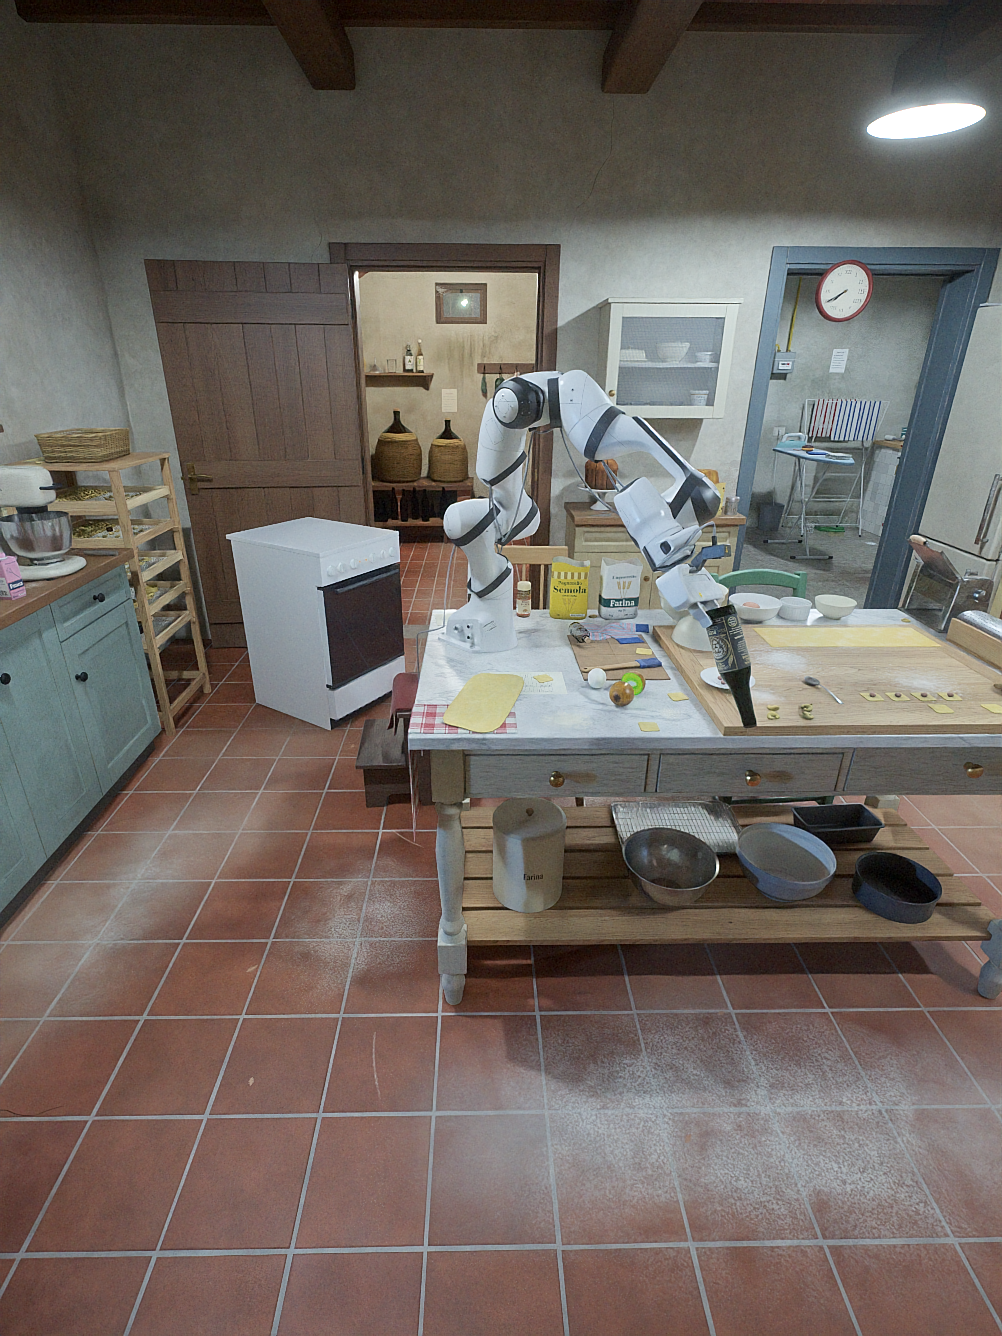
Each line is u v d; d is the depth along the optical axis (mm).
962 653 1714
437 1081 1589
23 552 2187
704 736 1369
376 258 3355
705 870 1881
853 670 1614
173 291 3260
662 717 1441
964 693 1500
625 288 3442
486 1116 1514
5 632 1971
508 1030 1711
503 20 2804
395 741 2627
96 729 2438
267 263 3273
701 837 2115
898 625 1904
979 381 3412
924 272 3538
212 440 3566
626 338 3274
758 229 3345
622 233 3343
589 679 1560
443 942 1679
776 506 6962
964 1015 1758
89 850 2344
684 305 3212
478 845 2077
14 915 2064
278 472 3656
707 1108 1534
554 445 3750
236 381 3466
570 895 1881
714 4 2793
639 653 1750
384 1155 1438
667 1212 1343
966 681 1559
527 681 1604
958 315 3552
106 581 2519
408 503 6953
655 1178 1399
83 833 2432
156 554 3163
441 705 1484
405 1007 1771
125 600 2654
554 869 1789
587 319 3497
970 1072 1616
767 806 2270
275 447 3617
